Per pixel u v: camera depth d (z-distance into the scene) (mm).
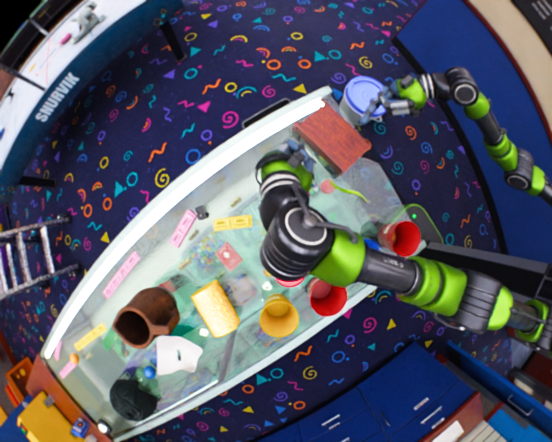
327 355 1718
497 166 1423
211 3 1069
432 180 1650
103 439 597
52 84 387
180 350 603
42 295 1188
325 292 651
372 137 1521
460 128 1541
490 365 2213
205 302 521
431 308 331
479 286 308
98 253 1299
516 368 2356
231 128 1357
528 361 2465
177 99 1243
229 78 1283
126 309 400
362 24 1334
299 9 1227
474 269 933
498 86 912
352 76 1419
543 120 737
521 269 683
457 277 318
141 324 505
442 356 1884
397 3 1311
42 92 362
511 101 901
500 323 323
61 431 438
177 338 578
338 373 1764
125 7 393
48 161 1030
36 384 480
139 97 1169
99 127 1133
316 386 1751
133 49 1033
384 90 404
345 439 1235
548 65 408
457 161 1670
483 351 2112
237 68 1277
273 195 270
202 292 518
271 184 289
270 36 1257
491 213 1800
